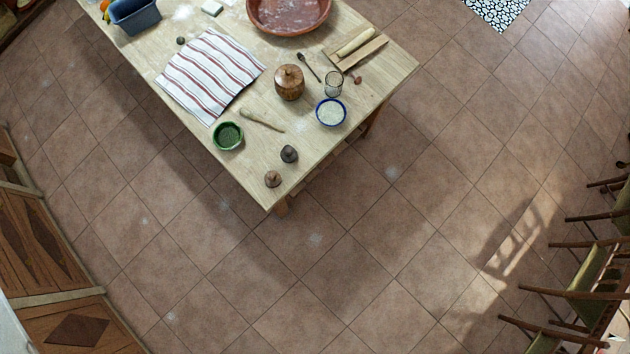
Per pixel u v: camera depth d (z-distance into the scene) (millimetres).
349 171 1998
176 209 1952
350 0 2263
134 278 1864
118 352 1479
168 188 1978
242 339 1798
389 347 1786
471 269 1874
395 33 2203
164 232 1923
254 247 1908
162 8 1286
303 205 1957
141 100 2101
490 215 1941
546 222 1928
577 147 2038
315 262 1891
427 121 2066
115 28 1270
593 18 2310
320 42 1240
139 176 1994
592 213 1936
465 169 2001
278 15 1253
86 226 1927
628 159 2022
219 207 1955
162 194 1971
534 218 1934
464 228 1926
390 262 1889
